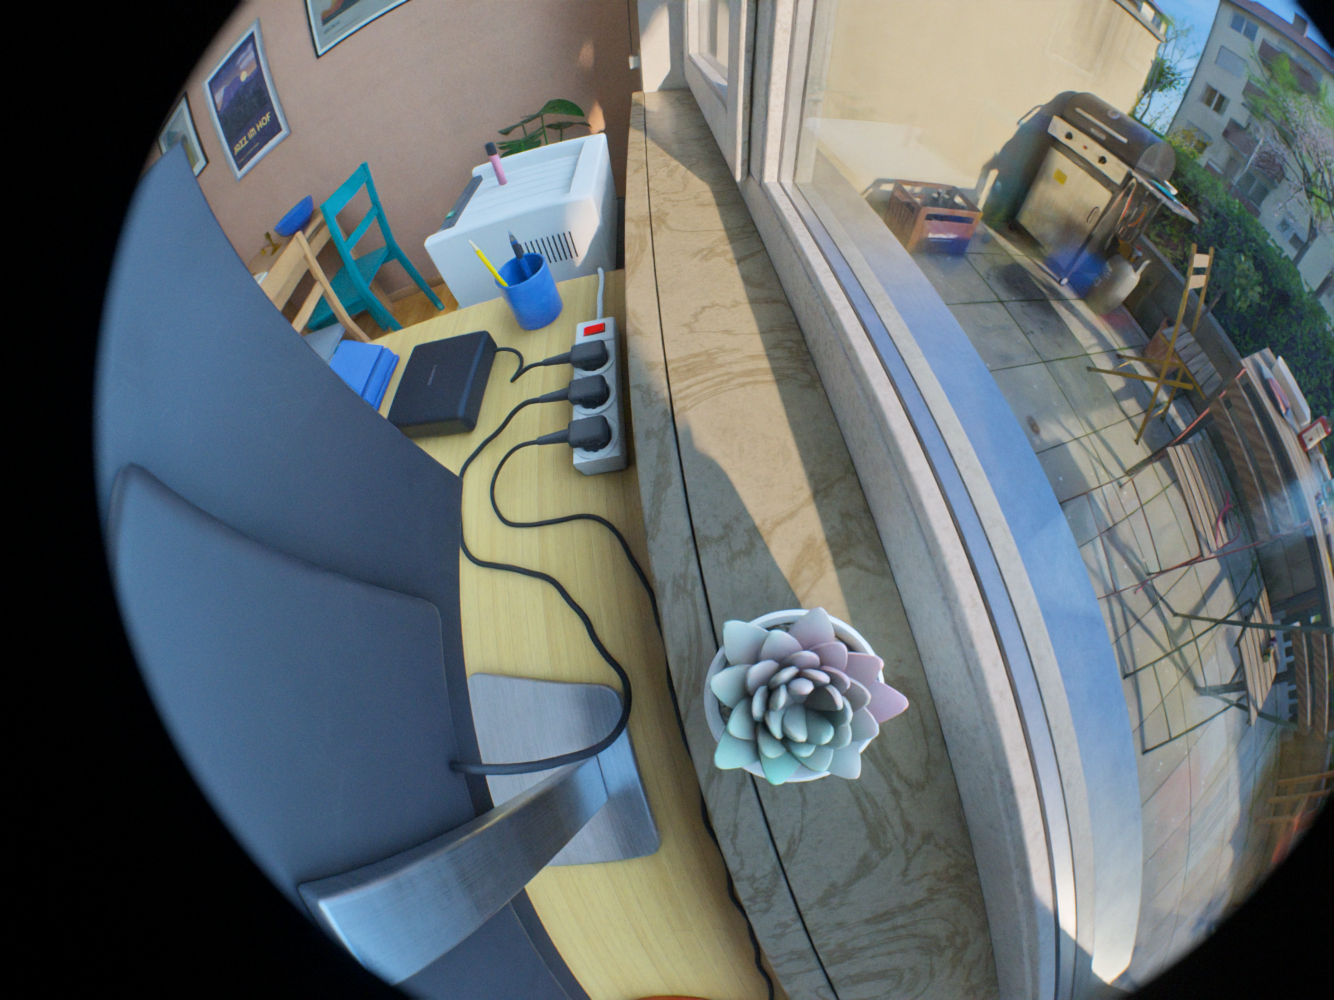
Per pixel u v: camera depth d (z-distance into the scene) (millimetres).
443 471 238
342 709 70
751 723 140
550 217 569
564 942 127
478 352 439
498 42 803
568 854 197
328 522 116
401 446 192
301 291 1132
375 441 166
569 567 363
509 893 74
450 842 72
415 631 140
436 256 531
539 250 615
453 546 230
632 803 240
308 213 758
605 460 394
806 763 128
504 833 106
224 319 52
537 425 442
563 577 357
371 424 164
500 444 425
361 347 420
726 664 178
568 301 553
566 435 376
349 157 822
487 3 640
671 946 151
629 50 1039
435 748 112
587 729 273
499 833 103
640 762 272
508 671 299
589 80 1096
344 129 706
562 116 1188
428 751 106
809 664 151
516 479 405
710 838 236
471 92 926
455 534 236
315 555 101
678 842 231
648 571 370
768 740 131
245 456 66
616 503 403
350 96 610
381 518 160
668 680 313
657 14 634
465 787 116
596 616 341
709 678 165
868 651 175
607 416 410
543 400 400
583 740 266
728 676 150
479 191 654
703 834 238
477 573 345
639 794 246
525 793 155
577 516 386
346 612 96
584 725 274
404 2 430
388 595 131
